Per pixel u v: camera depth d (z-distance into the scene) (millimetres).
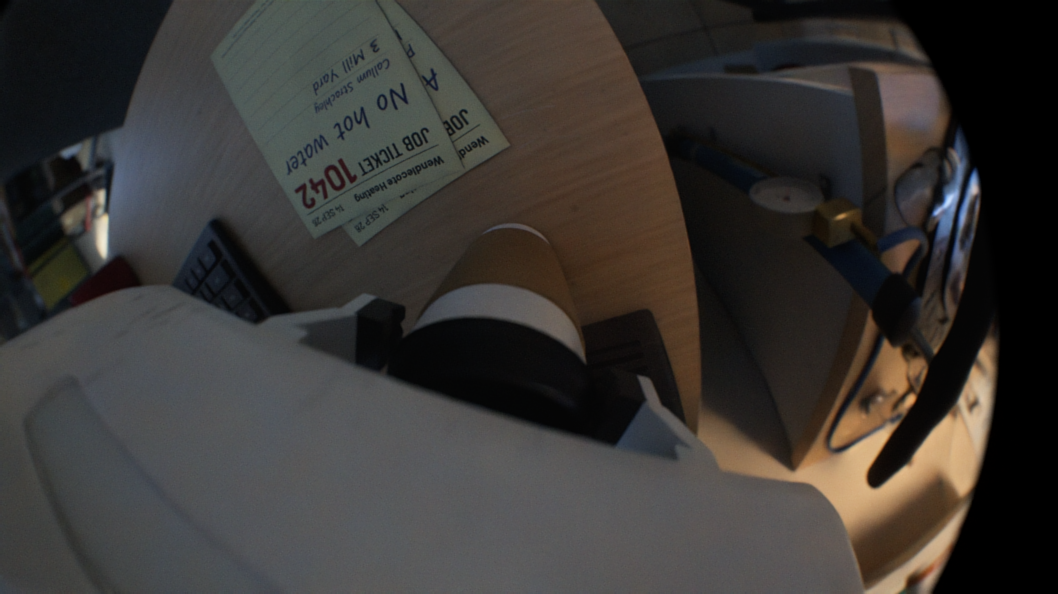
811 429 198
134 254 258
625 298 163
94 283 230
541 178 135
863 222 79
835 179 98
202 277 214
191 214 198
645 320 150
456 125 127
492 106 118
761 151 196
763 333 338
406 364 82
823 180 113
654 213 129
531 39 94
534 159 130
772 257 259
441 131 128
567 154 124
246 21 94
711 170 284
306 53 109
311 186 160
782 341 276
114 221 230
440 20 95
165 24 87
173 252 235
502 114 120
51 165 713
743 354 424
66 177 834
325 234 185
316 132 138
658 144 107
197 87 125
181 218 203
